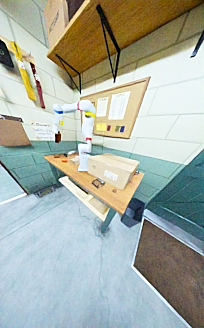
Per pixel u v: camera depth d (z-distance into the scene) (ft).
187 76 1.393
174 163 2.029
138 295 1.622
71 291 1.586
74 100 3.319
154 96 1.760
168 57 1.435
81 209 3.299
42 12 1.879
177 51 1.354
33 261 1.889
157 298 1.613
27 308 1.394
